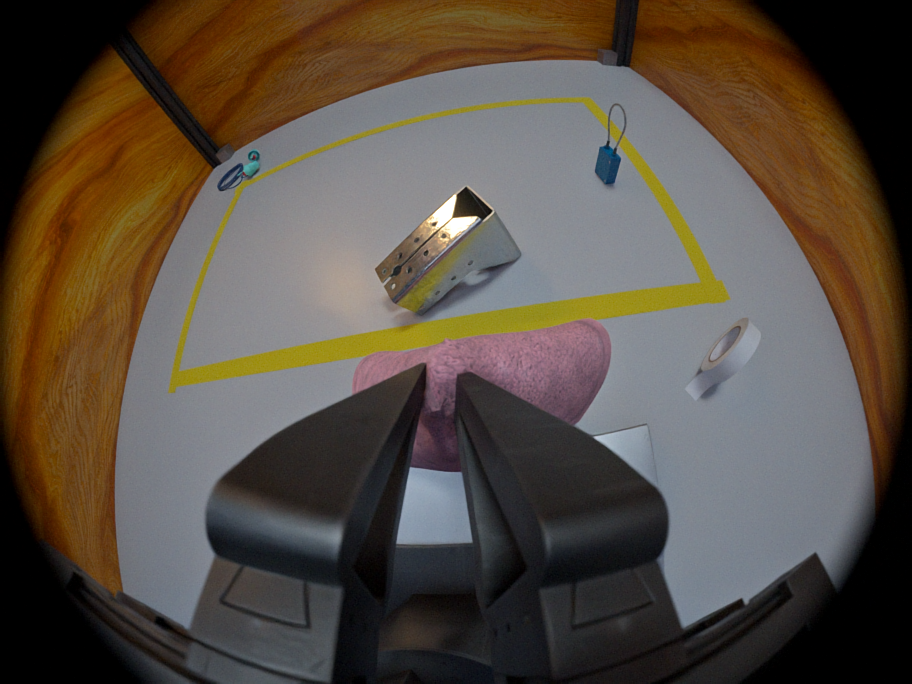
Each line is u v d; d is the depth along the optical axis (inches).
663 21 10.41
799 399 6.70
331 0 12.38
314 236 13.95
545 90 16.49
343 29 15.23
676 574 6.04
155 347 14.29
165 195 17.78
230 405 11.22
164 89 13.08
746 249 9.40
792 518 5.22
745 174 11.00
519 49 18.50
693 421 7.76
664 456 7.63
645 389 8.53
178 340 13.78
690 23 8.39
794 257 8.63
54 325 8.19
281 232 14.82
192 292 15.12
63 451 7.72
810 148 5.68
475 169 13.63
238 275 14.34
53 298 8.04
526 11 14.77
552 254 10.97
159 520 9.66
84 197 9.42
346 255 12.90
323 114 21.31
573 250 10.88
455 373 3.44
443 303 11.00
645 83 16.10
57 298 8.37
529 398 4.32
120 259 13.83
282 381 11.10
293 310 12.34
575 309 9.98
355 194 14.61
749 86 7.49
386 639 4.50
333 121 19.89
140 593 7.94
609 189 11.80
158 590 8.04
